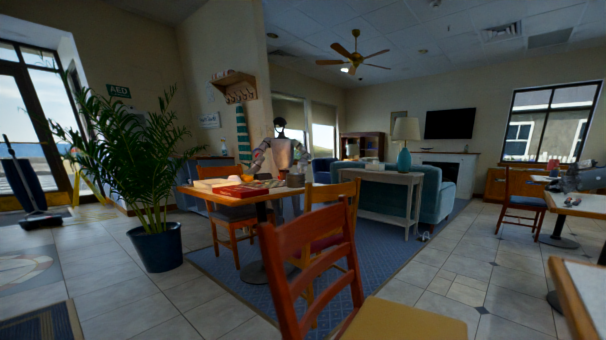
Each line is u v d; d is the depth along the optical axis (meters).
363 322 0.731
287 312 0.503
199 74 3.261
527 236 2.864
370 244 2.528
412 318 0.750
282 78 4.915
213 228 2.051
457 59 4.295
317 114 6.008
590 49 3.724
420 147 5.734
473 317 1.441
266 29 3.345
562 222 2.606
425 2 2.667
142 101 3.220
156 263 1.837
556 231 2.657
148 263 1.824
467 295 1.661
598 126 3.877
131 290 1.643
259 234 0.462
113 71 2.951
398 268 2.018
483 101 4.738
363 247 2.446
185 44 3.288
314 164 4.397
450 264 2.114
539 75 4.150
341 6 2.774
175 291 1.642
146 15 3.045
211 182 1.675
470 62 4.423
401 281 1.823
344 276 0.788
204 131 3.595
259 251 2.303
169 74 3.403
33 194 2.751
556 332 1.333
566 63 3.918
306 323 0.587
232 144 3.194
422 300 1.596
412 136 2.342
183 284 1.727
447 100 5.124
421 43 3.695
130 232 1.810
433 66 4.671
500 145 4.749
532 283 1.831
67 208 3.695
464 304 1.563
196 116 3.632
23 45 3.278
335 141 6.813
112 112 1.488
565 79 3.971
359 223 3.244
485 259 2.226
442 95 5.159
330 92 6.141
